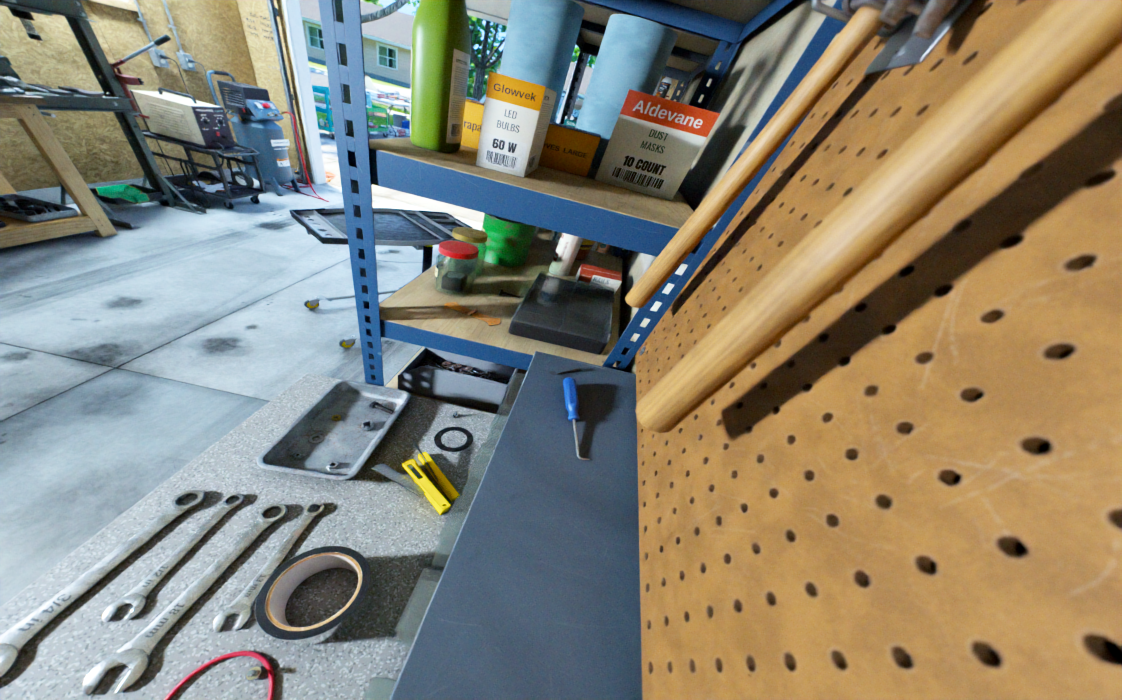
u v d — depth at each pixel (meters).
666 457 0.319
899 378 0.148
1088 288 0.105
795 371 0.207
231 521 0.475
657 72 0.645
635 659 0.260
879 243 0.123
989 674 0.094
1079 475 0.093
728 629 0.180
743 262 0.326
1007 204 0.135
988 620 0.098
